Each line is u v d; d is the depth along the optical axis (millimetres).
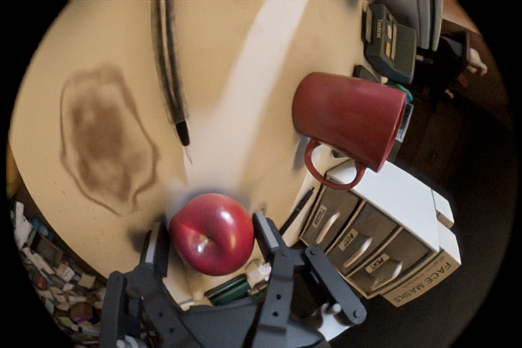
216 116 103
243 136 127
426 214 176
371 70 220
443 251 106
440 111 1507
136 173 82
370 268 221
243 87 103
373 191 231
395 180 279
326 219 422
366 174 284
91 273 541
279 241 96
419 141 2342
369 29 135
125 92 55
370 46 156
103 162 62
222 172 132
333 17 105
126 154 72
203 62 76
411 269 145
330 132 120
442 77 601
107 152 62
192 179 115
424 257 129
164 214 112
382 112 78
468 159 1168
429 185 2257
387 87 81
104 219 73
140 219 97
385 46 140
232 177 142
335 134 116
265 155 155
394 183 266
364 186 243
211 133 107
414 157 2536
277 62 107
